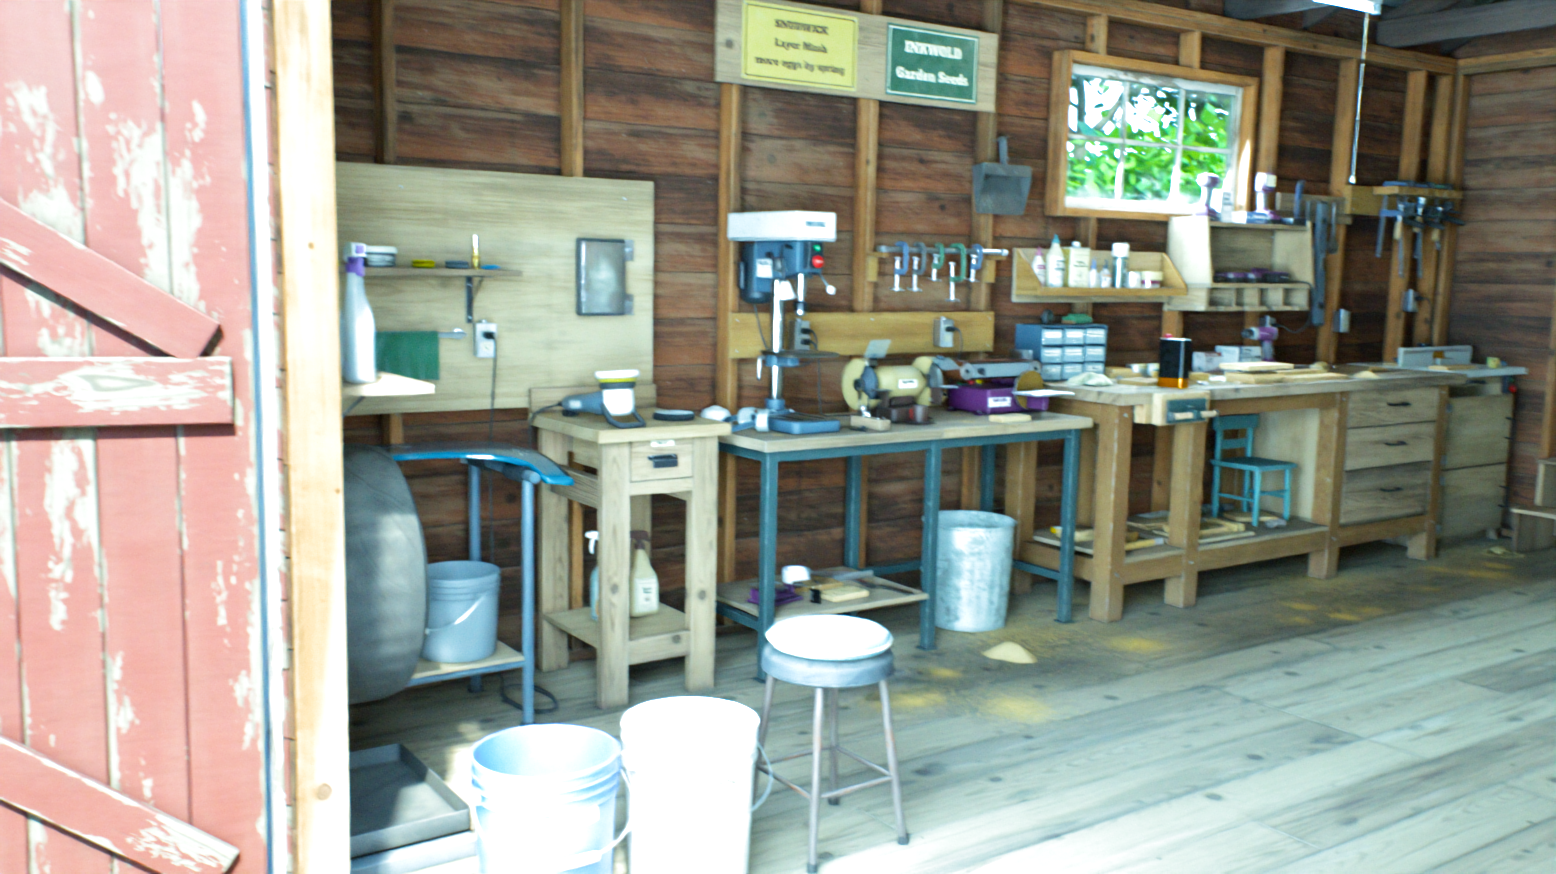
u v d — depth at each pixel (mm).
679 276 4616
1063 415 5045
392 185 3907
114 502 2162
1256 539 5576
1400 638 4982
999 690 4250
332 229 2277
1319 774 3611
